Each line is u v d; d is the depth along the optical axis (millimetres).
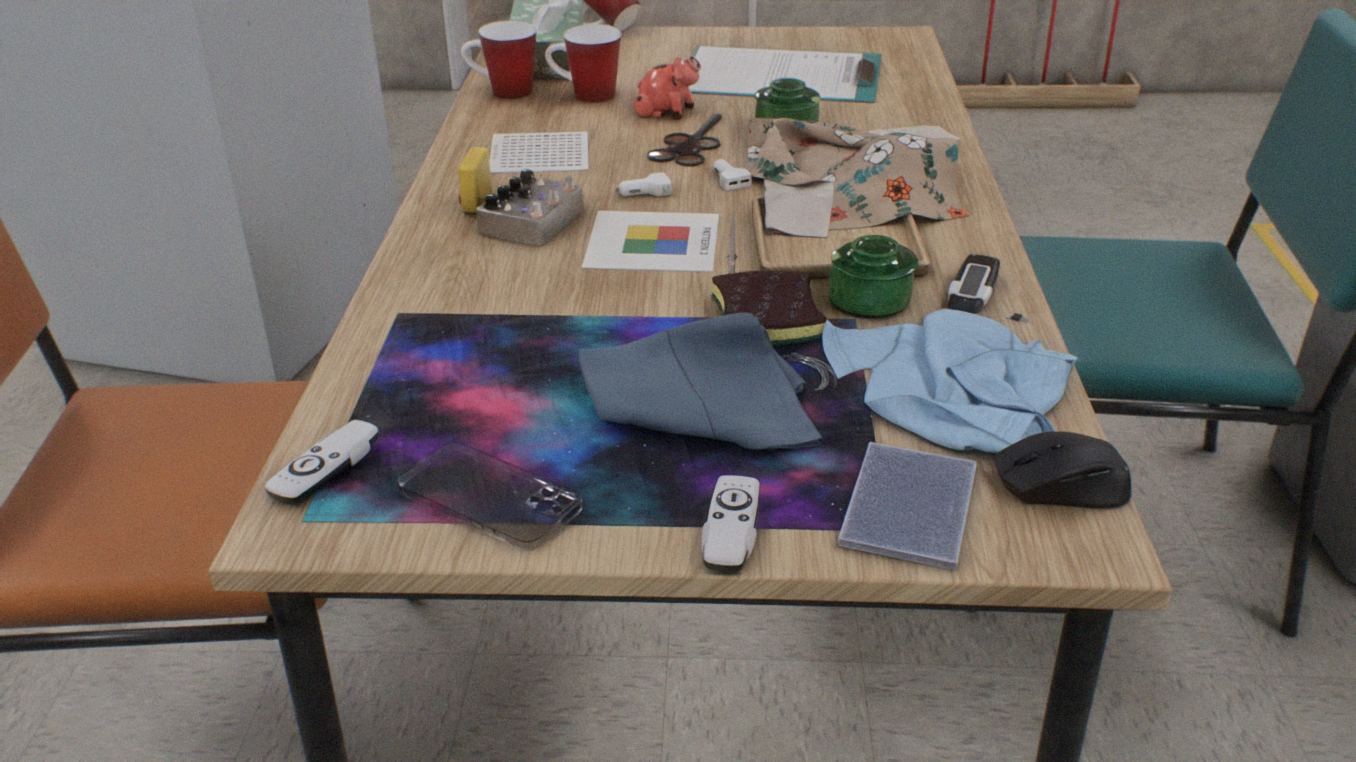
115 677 1973
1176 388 1848
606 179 1749
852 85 2045
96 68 2332
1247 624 2060
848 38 2256
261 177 2476
